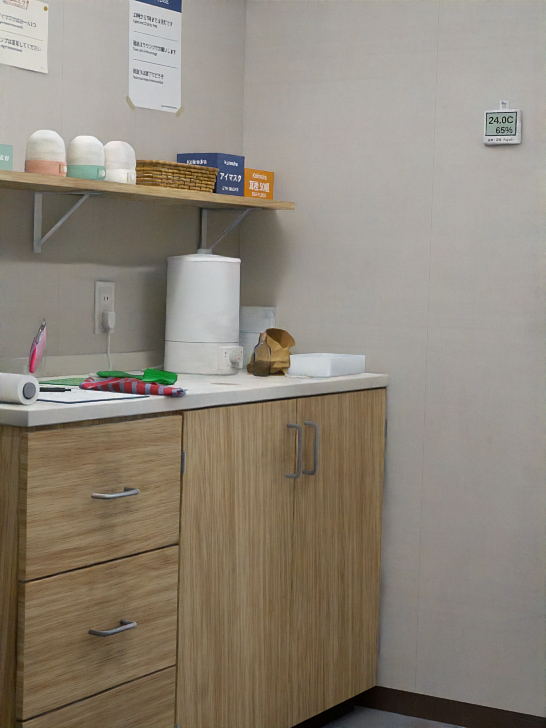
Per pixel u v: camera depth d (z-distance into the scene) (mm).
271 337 3564
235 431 3026
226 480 3007
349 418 3453
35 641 2517
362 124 3663
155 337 3561
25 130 3115
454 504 3574
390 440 3657
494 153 3485
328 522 3393
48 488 2523
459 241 3541
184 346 3407
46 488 2519
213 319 3401
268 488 3152
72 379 3125
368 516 3566
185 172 3314
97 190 3032
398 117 3612
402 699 3664
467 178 3524
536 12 3418
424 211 3585
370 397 3539
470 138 3516
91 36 3287
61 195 3229
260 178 3654
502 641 3523
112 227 3391
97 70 3312
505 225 3478
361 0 3652
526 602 3488
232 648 3064
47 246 3198
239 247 3862
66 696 2598
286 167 3781
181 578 2886
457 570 3577
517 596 3499
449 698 3602
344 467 3445
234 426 3022
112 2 3345
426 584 3622
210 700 3002
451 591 3588
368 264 3670
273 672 3215
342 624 3481
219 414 2970
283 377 3398
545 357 3440
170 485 2837
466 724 3577
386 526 3673
